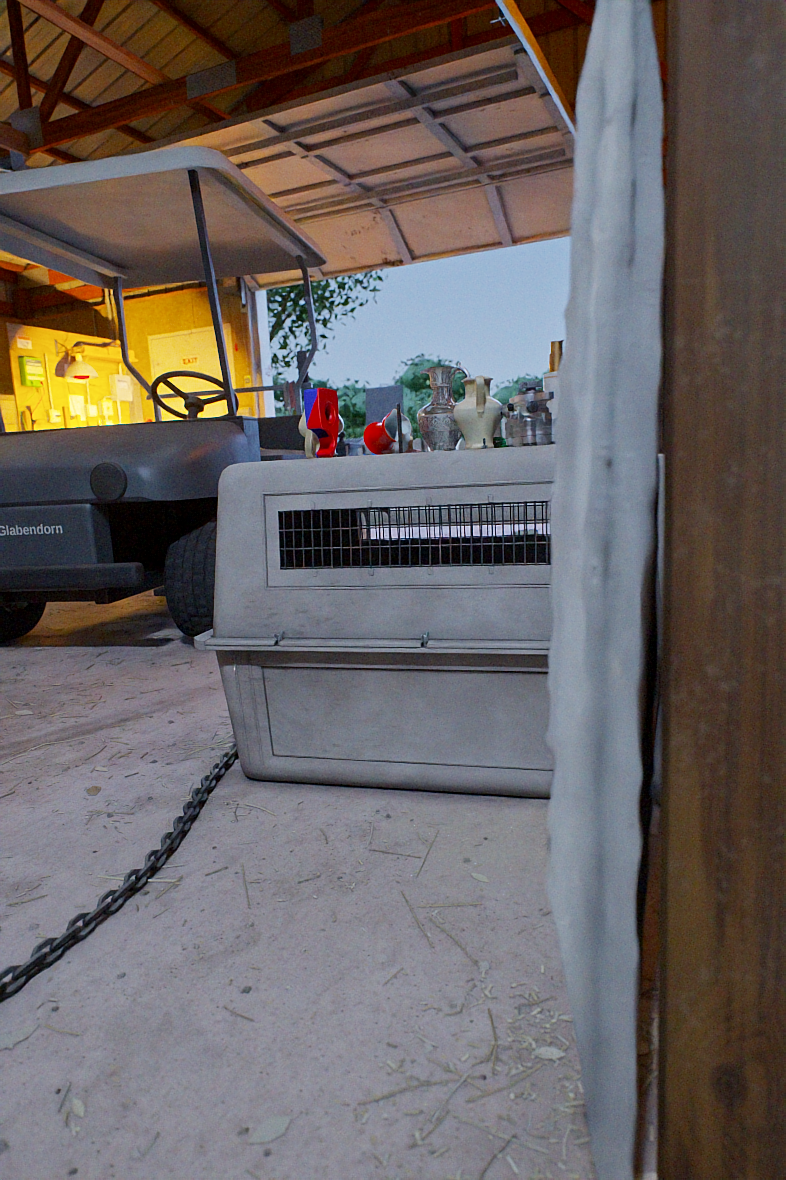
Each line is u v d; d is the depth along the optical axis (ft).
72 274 12.179
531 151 17.390
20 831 4.386
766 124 1.507
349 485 4.374
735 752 1.745
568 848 1.577
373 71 21.888
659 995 1.950
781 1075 1.833
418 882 3.628
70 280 27.874
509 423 4.482
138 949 3.228
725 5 1.500
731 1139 1.916
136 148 16.096
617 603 1.570
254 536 4.554
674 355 1.651
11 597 8.519
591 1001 1.636
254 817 4.404
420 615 4.319
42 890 3.737
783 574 1.637
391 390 47.803
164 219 10.808
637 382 1.594
